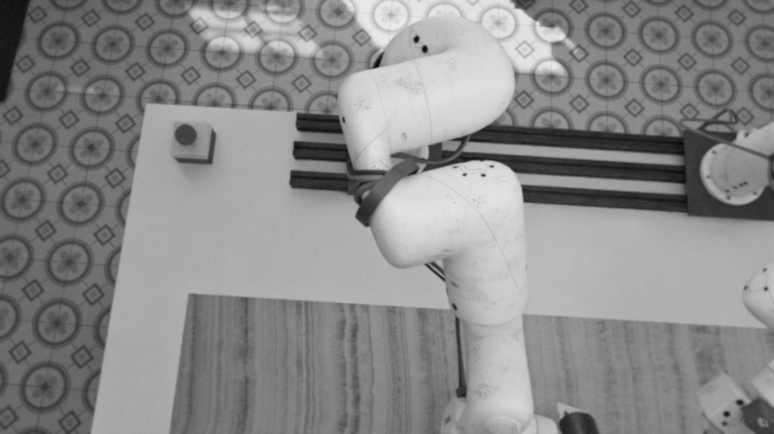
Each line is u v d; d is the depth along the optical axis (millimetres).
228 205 1123
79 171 1949
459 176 512
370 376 1054
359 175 525
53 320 1836
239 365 1054
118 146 1972
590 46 2090
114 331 1065
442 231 501
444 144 1160
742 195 1097
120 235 1902
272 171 1140
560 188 1111
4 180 1937
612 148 1151
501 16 2111
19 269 1870
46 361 1807
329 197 1130
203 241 1106
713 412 684
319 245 1108
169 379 1047
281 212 1122
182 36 2070
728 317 1091
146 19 2083
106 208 1922
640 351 1073
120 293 1081
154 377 1048
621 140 1142
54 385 1791
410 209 498
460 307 574
